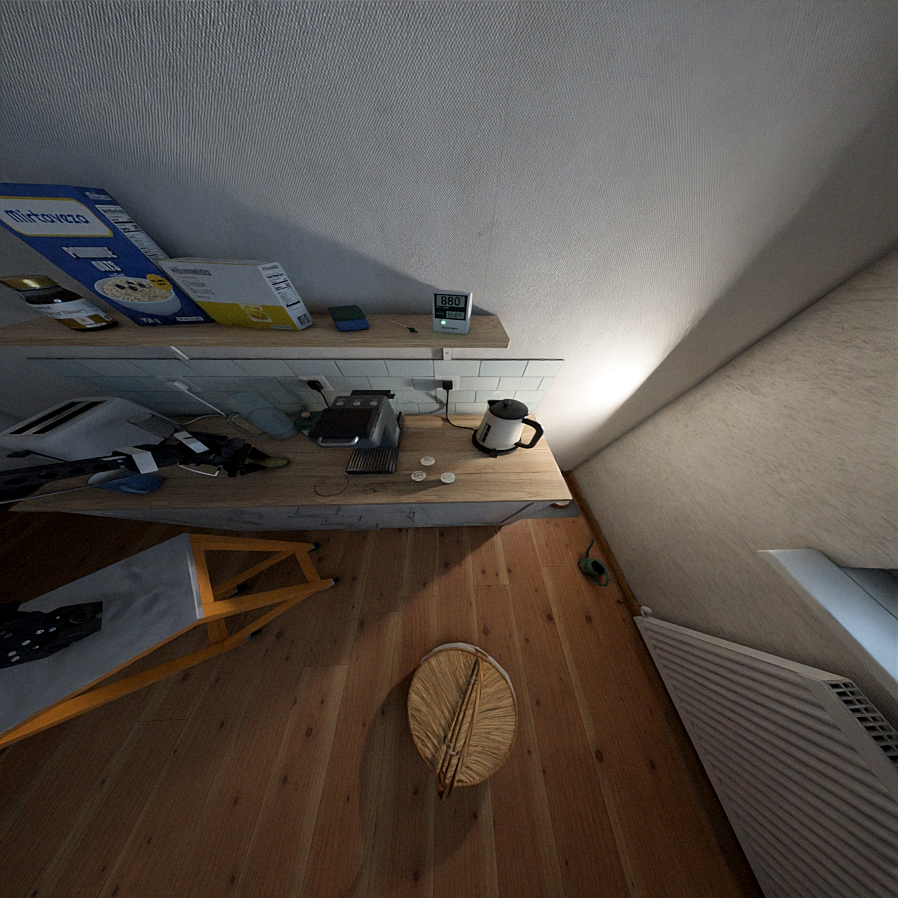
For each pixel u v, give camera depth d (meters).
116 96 0.278
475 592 1.130
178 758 0.773
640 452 1.037
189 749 0.787
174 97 0.279
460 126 0.304
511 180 0.349
